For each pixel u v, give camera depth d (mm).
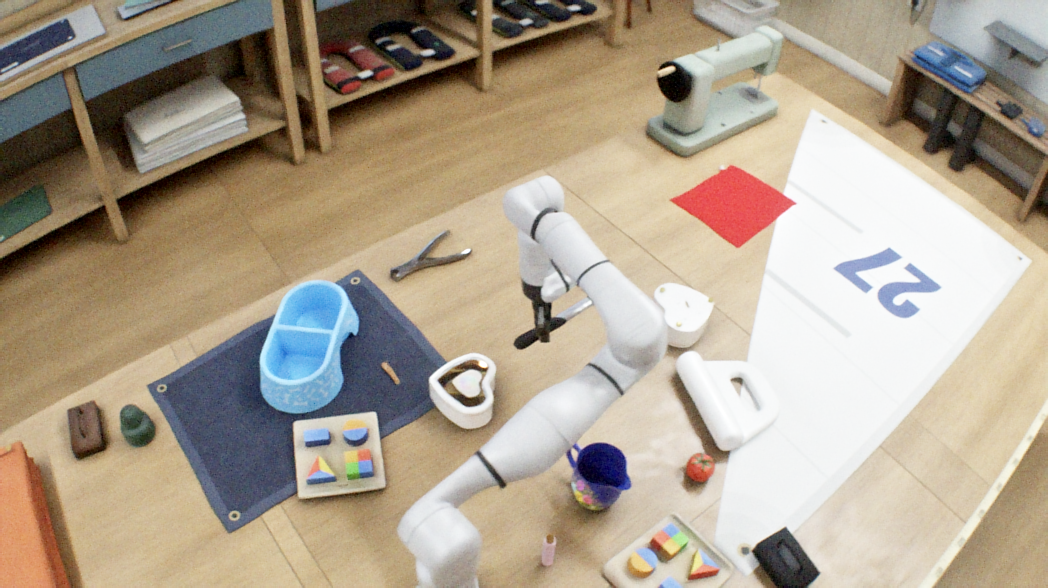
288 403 1532
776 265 1917
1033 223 3137
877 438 1534
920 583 1281
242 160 3223
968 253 1990
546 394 1100
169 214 2954
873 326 1773
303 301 1721
